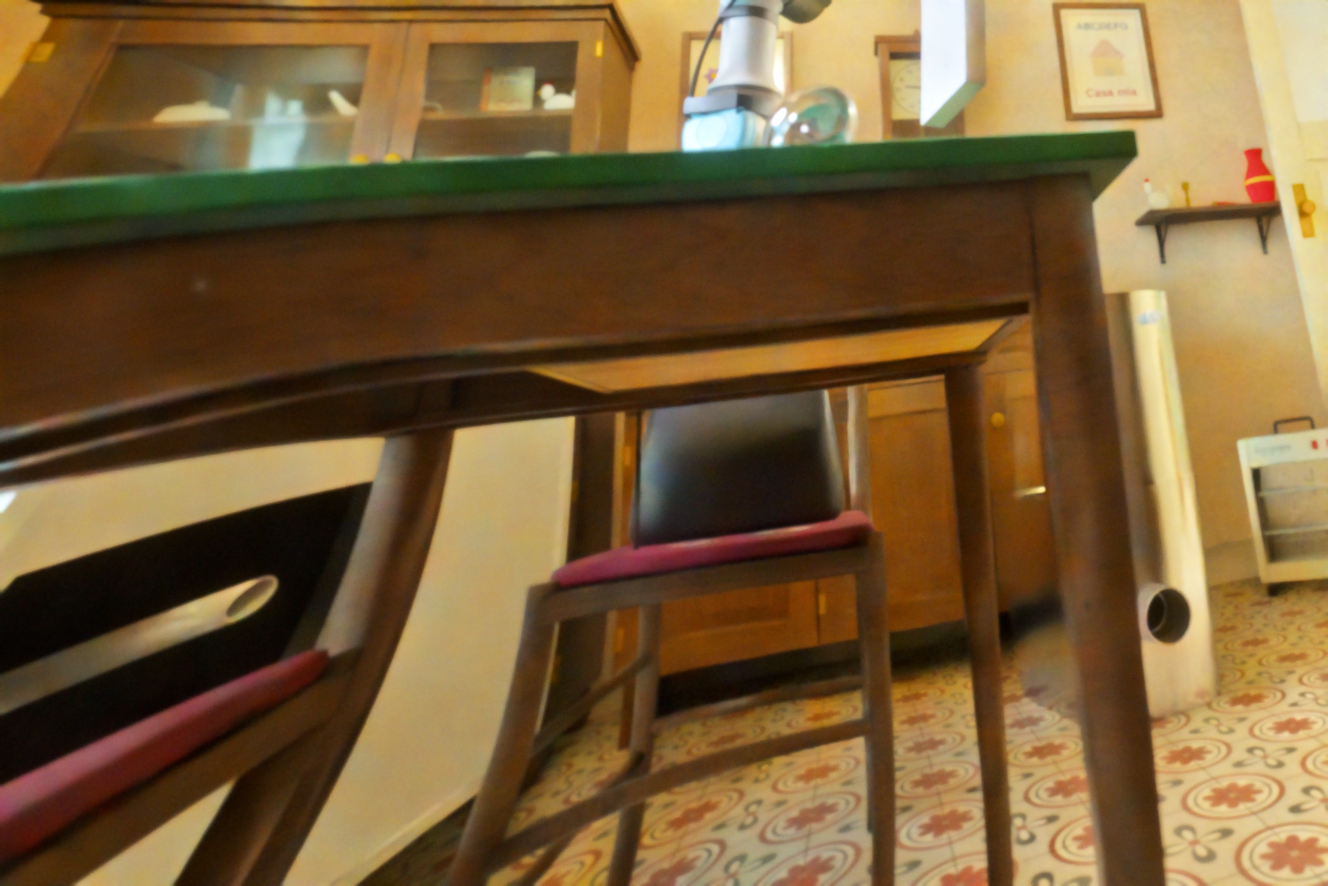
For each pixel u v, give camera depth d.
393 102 2.364
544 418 1.136
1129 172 3.352
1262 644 2.083
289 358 0.539
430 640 1.593
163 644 1.365
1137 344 1.922
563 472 1.905
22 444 0.614
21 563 1.255
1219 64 3.649
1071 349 0.663
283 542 1.858
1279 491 2.734
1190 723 1.610
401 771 1.568
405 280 0.566
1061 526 0.634
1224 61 3.661
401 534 1.041
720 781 1.685
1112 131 0.701
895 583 2.248
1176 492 1.842
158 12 2.326
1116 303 1.936
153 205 0.522
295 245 0.560
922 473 2.362
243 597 1.399
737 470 1.273
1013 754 1.578
